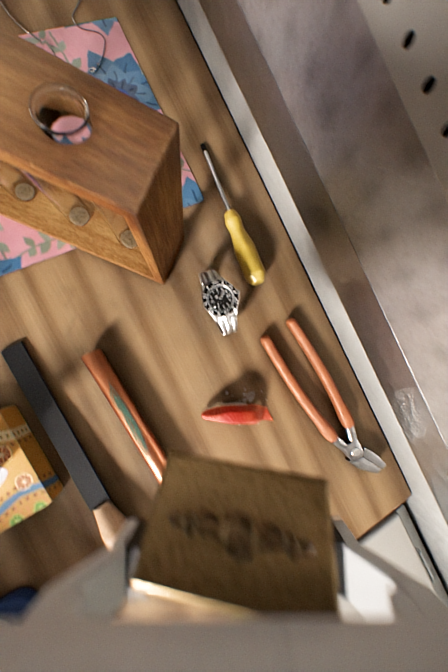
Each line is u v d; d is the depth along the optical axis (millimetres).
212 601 71
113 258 255
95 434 254
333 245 249
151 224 157
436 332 192
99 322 261
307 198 252
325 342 310
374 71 151
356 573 78
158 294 274
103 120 128
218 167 296
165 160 138
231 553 62
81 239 250
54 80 124
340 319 295
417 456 281
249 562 76
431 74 113
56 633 50
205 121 296
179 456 98
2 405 240
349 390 313
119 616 249
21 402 243
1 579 232
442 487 266
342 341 312
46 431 238
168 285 277
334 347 312
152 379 268
